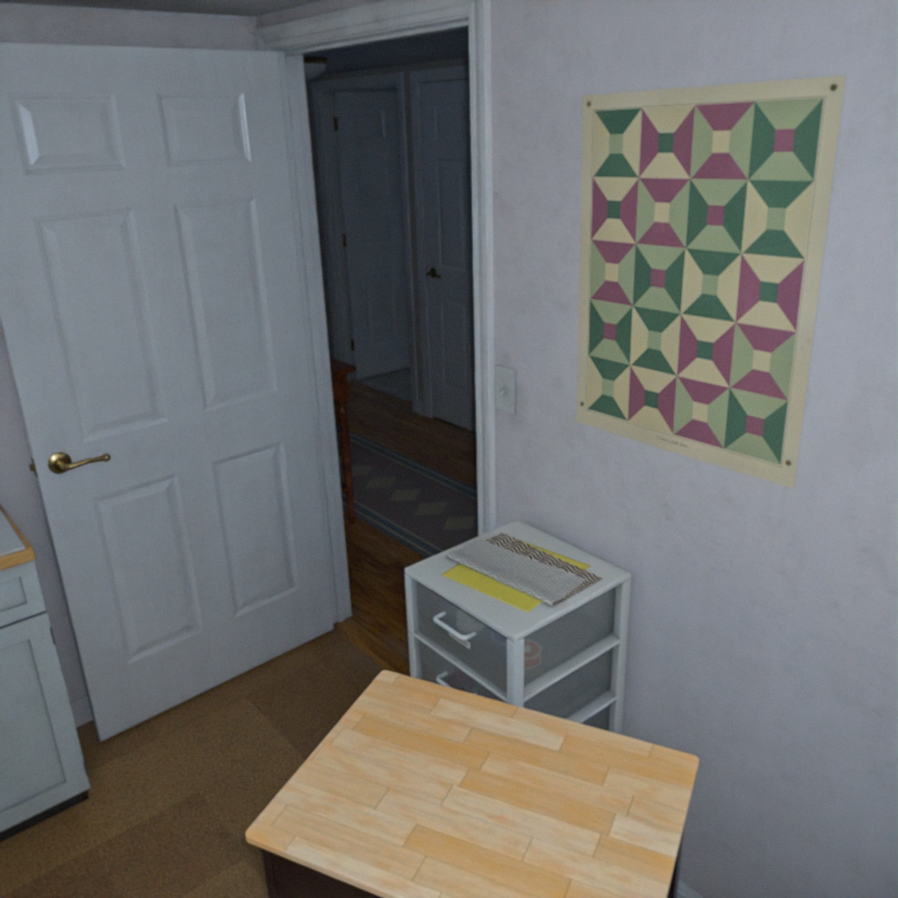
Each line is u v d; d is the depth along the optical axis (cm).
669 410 163.1
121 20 222.7
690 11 138.7
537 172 174.6
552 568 181.8
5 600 201.7
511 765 128.4
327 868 111.7
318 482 291.1
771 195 135.6
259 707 274.8
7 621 202.8
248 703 276.9
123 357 233.2
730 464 155.5
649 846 113.3
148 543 253.3
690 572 170.4
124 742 261.1
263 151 245.2
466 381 502.8
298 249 266.3
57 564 237.6
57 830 228.9
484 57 175.7
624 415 172.7
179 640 269.9
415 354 534.6
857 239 127.1
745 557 158.7
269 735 262.0
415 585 185.7
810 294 135.0
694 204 147.1
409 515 405.2
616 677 188.4
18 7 207.0
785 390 142.9
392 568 358.0
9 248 206.7
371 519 402.4
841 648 147.6
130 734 264.5
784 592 153.9
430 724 137.7
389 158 585.6
